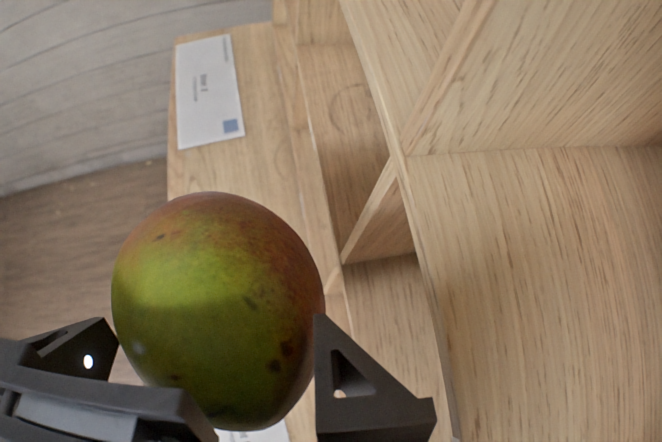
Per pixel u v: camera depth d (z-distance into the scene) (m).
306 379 0.131
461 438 0.107
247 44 0.613
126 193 1.340
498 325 0.119
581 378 0.115
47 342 0.100
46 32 0.649
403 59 0.151
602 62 0.084
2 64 0.660
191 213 0.137
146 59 0.892
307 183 0.520
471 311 0.120
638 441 0.106
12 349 0.077
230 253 0.124
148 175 1.370
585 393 0.113
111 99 1.001
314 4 0.319
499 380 0.114
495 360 0.116
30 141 1.029
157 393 0.070
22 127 0.942
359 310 0.296
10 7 0.510
